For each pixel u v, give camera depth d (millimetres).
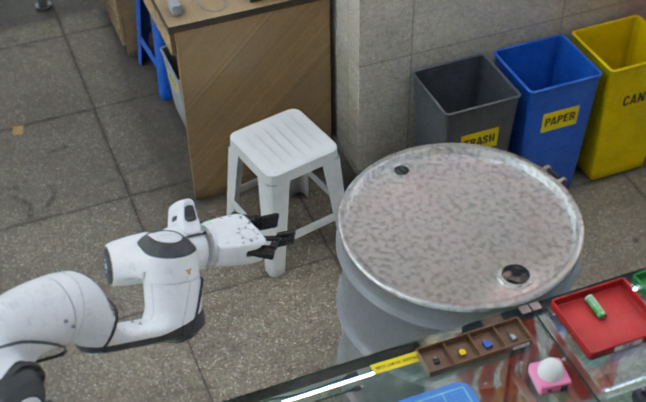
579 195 4198
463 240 2846
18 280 3931
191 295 1838
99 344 1702
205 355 3657
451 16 3833
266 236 2029
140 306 3826
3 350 1563
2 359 1555
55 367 3633
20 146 4489
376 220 2908
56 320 1597
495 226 2882
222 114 4001
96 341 1692
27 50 4997
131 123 4585
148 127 4563
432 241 2846
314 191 4247
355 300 2883
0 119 4624
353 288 2867
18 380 1531
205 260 1952
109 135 4529
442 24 3842
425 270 2770
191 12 3747
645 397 2309
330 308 3800
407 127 4102
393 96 3976
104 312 1680
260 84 3977
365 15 3693
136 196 4248
